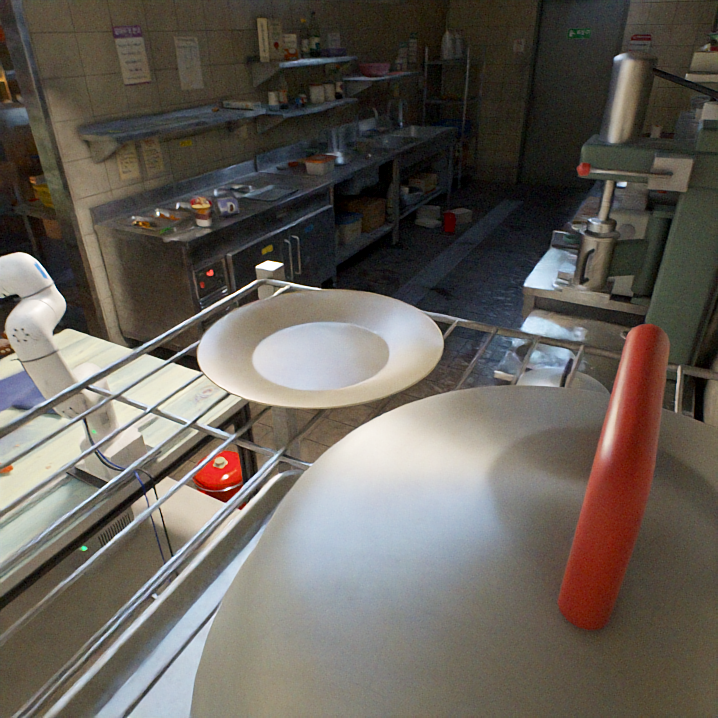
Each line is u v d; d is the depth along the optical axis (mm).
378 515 204
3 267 1163
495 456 212
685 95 6183
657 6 5952
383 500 210
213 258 3214
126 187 3392
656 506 186
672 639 151
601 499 136
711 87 1922
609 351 505
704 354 2090
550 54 6676
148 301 3321
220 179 4055
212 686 211
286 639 177
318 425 2974
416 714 149
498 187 7323
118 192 3350
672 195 2334
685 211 1632
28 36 2702
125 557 1952
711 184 1564
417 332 504
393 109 6249
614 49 6363
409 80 6435
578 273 1903
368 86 5148
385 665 160
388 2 5621
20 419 427
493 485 198
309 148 4741
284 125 4602
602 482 137
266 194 3763
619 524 134
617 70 1594
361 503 212
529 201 6721
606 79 6527
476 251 5248
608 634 153
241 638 196
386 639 165
